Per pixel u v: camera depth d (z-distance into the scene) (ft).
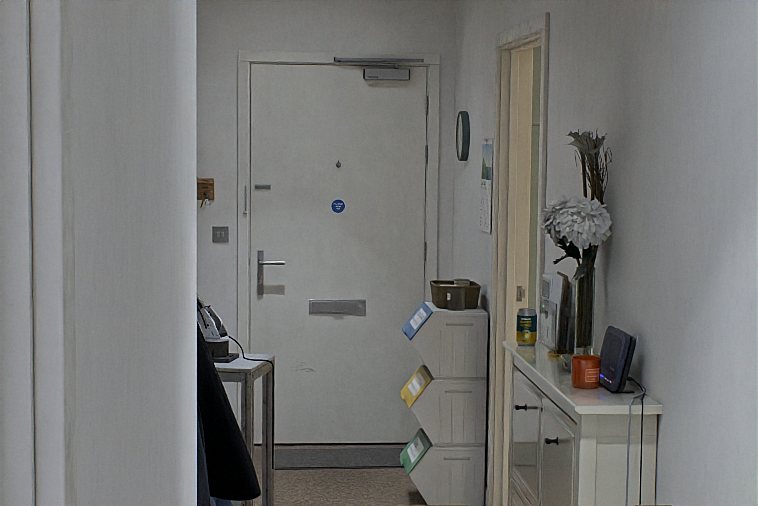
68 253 2.725
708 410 9.971
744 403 9.215
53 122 2.621
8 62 2.576
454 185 23.816
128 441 4.464
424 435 21.072
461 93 22.985
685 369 10.527
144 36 4.970
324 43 23.541
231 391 23.949
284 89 23.561
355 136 23.727
